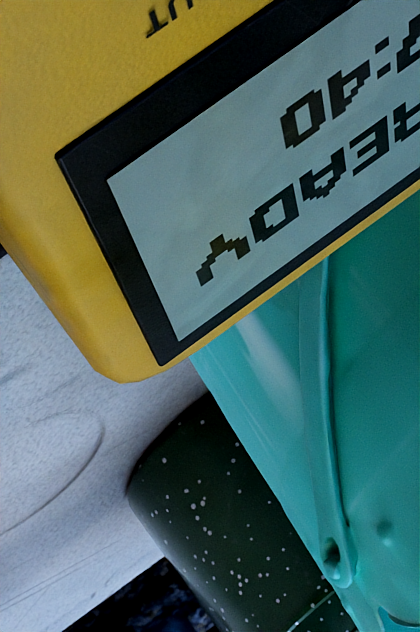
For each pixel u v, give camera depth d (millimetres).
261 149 247
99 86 207
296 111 244
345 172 273
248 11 216
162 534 552
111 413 505
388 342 365
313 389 376
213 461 535
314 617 591
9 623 602
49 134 208
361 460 373
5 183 212
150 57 209
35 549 558
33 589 589
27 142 207
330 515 382
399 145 279
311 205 275
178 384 522
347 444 376
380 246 369
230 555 530
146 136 222
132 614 3579
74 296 250
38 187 217
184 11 206
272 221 270
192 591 555
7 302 405
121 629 3283
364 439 372
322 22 229
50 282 243
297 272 299
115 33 200
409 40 250
